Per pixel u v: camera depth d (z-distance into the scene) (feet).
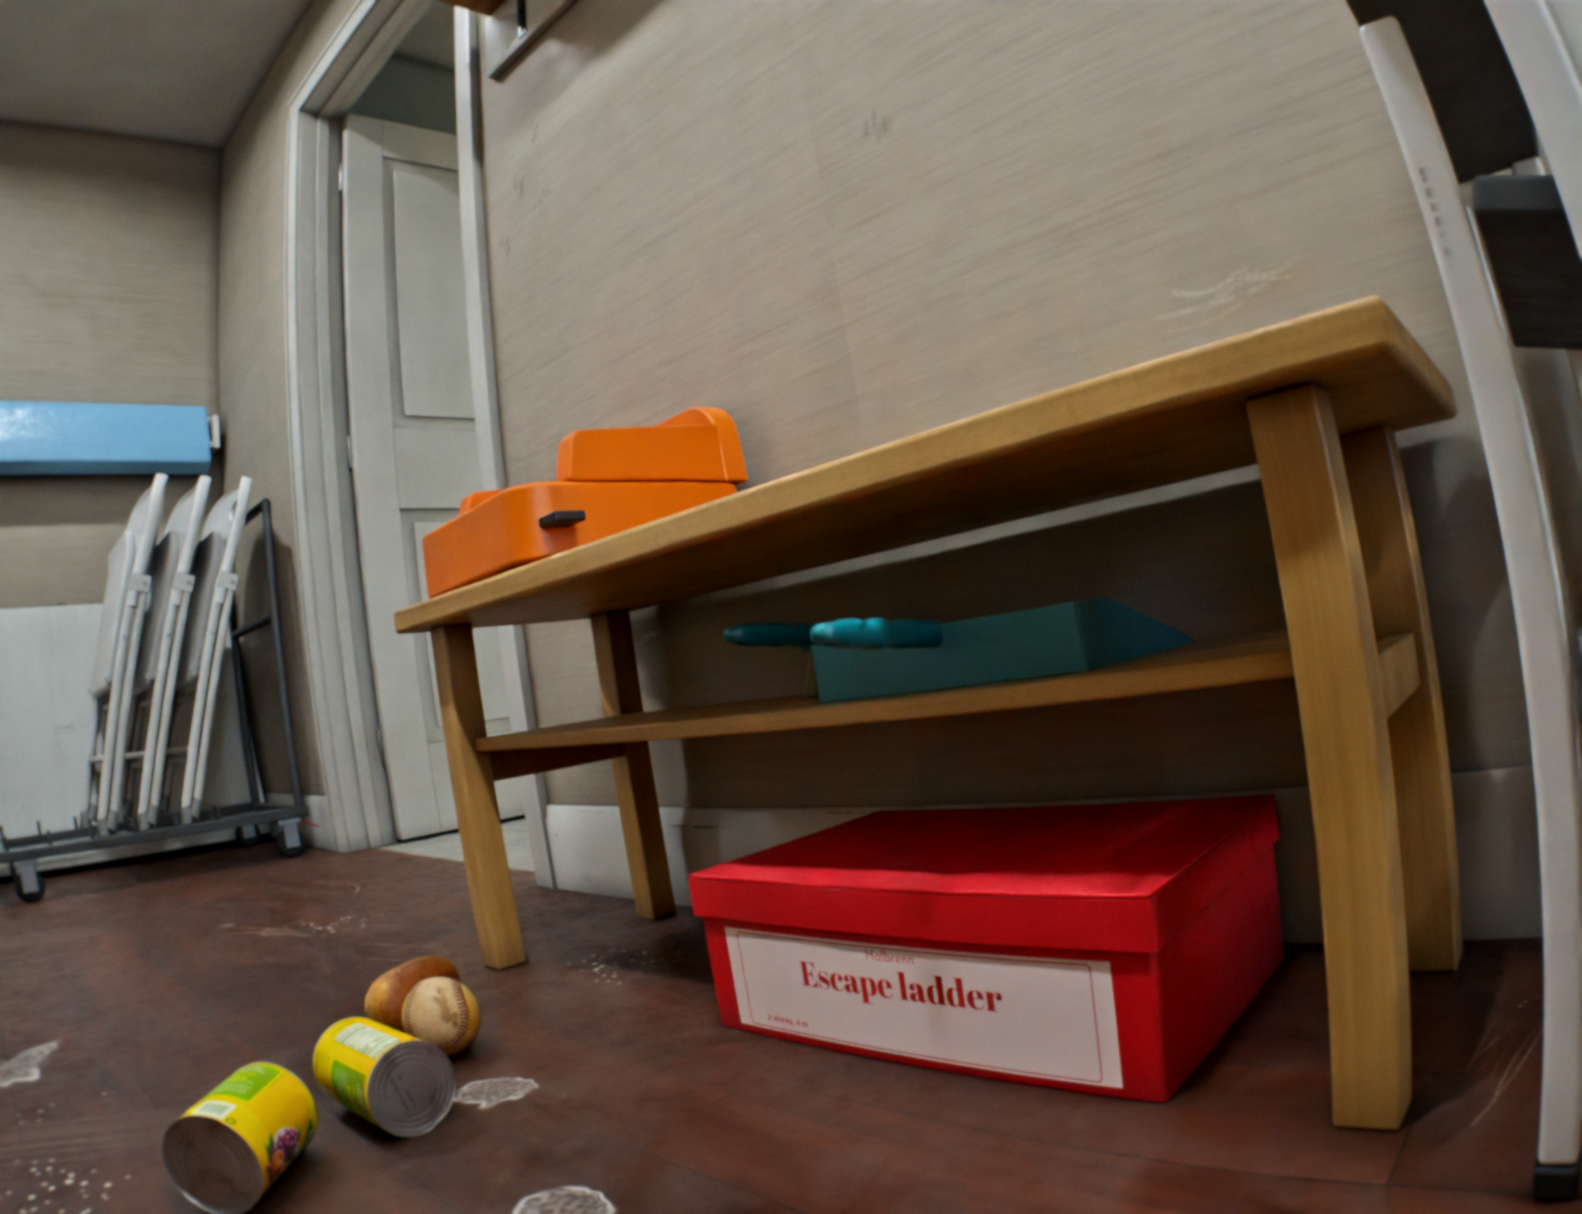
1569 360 1.923
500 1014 2.995
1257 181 2.532
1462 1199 1.179
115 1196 1.659
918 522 2.748
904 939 2.235
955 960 2.137
